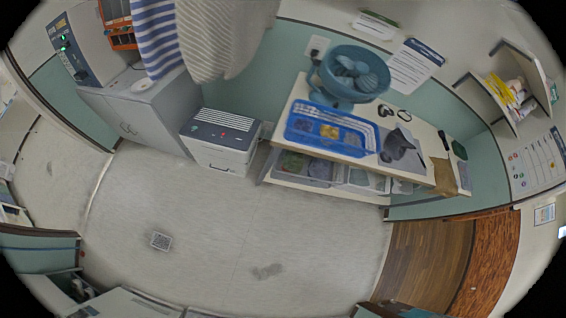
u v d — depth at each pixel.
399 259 1.091
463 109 0.540
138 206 0.964
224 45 0.226
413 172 0.516
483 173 0.537
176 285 0.720
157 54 0.228
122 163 1.079
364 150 0.423
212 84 0.867
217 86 0.879
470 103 0.484
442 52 0.347
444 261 1.090
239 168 1.000
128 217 0.897
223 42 0.217
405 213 1.074
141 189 1.032
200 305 0.661
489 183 0.473
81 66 0.338
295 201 1.241
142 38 0.166
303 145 0.479
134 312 0.289
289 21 0.443
